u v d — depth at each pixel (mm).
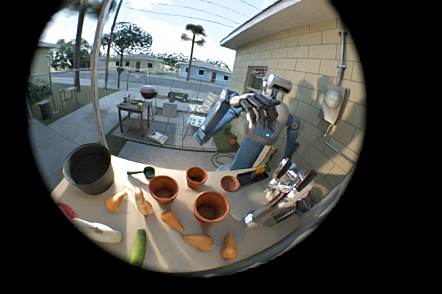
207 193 366
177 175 551
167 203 350
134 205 298
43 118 891
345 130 324
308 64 790
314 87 731
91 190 225
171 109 2990
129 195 337
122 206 268
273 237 164
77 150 318
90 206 183
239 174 588
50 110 1101
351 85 278
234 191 476
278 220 240
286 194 196
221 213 289
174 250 152
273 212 205
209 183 528
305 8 443
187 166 1517
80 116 1756
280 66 1318
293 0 471
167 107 2960
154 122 2600
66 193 151
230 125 2659
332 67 465
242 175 596
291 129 638
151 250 131
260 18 1139
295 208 231
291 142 650
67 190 166
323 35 476
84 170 280
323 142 542
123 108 1690
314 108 726
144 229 200
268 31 1375
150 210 266
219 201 347
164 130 2370
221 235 227
